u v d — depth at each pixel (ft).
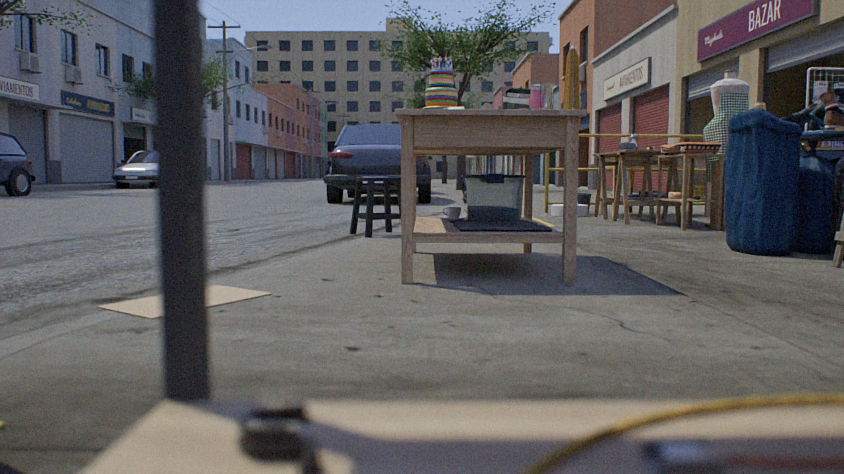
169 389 1.922
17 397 4.213
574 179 8.704
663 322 6.500
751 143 12.157
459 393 4.370
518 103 11.432
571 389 4.452
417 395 4.327
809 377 4.691
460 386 4.516
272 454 1.524
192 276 1.892
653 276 9.507
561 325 6.372
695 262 11.076
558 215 23.617
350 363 5.063
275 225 19.080
